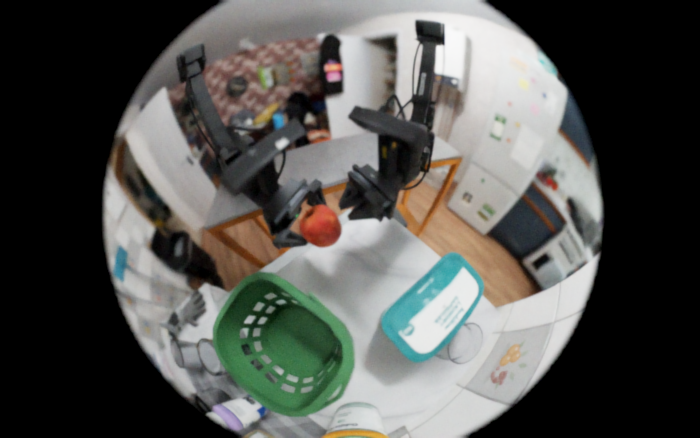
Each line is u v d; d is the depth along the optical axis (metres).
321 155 0.579
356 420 0.066
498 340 0.131
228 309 0.155
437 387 0.125
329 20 0.855
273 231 0.235
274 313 0.248
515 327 0.113
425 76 0.216
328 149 0.609
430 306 0.168
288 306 0.266
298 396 0.097
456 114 1.269
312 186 0.254
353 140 0.654
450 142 1.580
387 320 0.162
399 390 0.141
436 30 0.122
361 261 0.338
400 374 0.168
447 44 0.563
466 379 0.106
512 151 0.621
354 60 1.555
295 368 0.179
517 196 0.736
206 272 0.962
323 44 1.039
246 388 0.068
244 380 0.081
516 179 0.689
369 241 0.369
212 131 0.179
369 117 0.172
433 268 0.202
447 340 0.129
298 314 0.260
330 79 1.533
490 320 0.195
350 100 2.104
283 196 0.226
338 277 0.316
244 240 1.402
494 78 0.580
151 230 0.464
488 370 0.082
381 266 0.327
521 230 0.837
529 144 0.456
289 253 0.409
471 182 1.103
